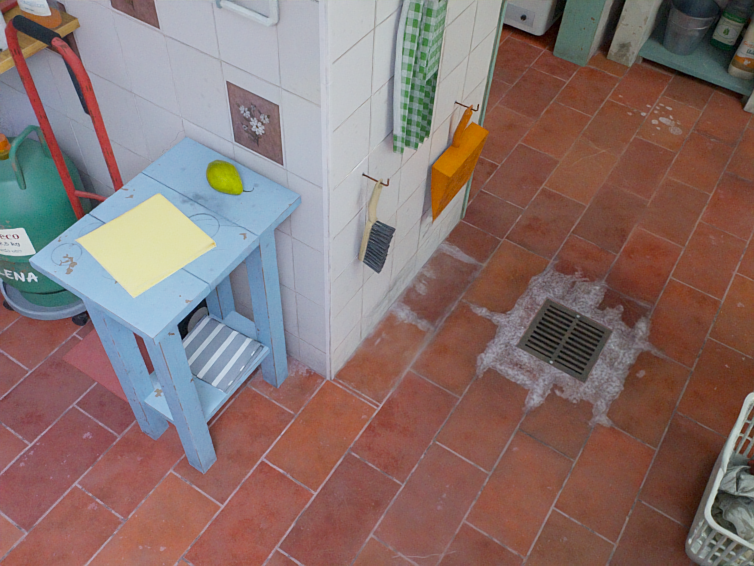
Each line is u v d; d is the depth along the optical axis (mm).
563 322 2253
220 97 1488
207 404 1796
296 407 2026
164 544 1778
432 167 1946
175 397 1587
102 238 1414
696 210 2580
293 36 1258
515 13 3123
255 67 1367
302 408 2026
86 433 1950
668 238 2489
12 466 1884
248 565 1756
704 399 2101
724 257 2447
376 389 2073
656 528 1859
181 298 1349
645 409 2072
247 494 1865
